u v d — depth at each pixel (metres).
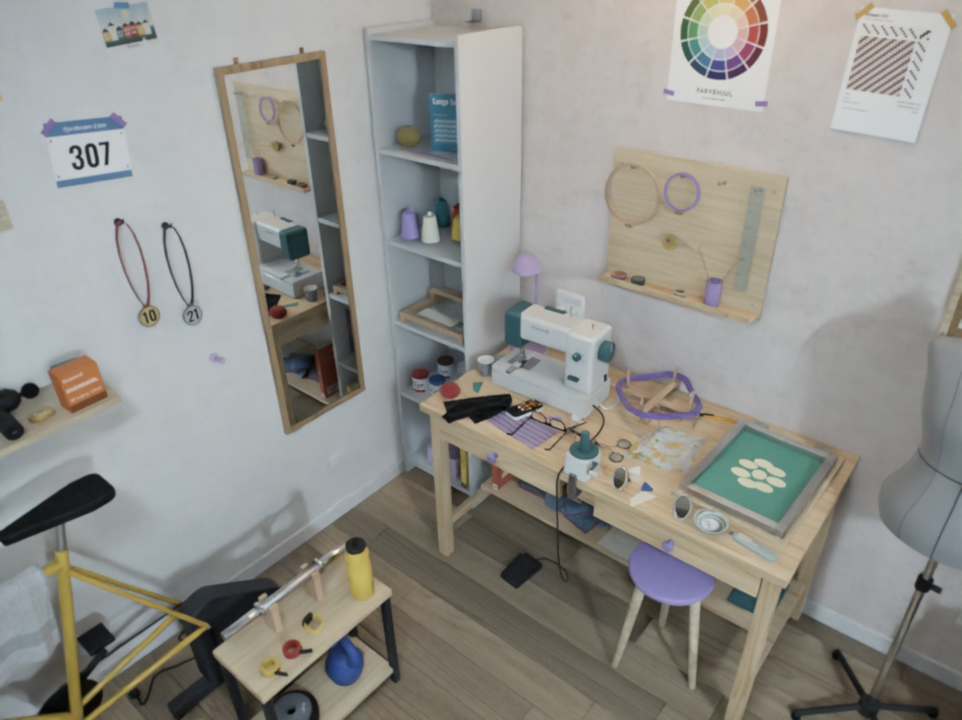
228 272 2.292
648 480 2.156
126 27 1.815
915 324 1.972
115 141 1.887
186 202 2.103
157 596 2.150
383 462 3.235
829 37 1.818
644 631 2.570
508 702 2.341
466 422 2.426
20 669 2.162
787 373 2.283
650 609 2.653
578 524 2.771
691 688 2.362
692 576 2.206
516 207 2.662
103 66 1.806
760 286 2.197
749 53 1.958
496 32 2.272
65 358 1.972
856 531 2.354
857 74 1.809
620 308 2.601
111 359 2.079
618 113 2.287
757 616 1.964
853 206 1.950
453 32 2.379
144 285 2.085
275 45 2.160
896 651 2.083
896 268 1.944
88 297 1.968
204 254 2.204
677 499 1.994
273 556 2.858
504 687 2.389
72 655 1.916
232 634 1.925
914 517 1.781
